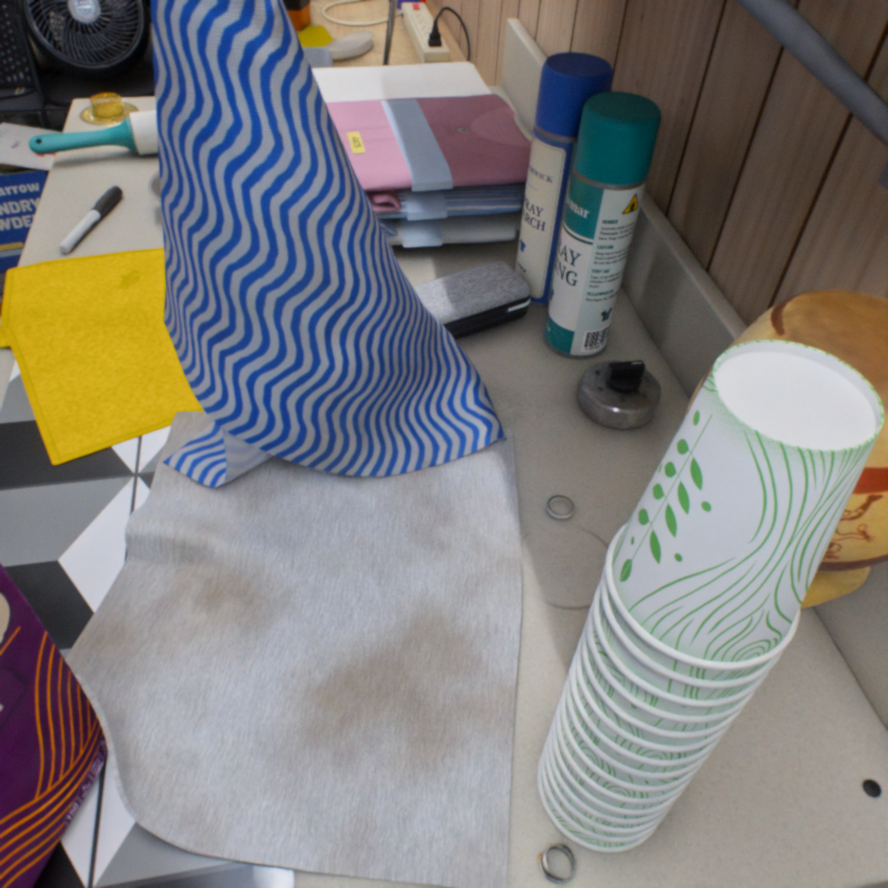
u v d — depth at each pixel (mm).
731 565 265
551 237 780
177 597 562
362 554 599
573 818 450
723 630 285
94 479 642
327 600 569
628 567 307
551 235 778
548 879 449
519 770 492
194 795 468
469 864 450
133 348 758
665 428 716
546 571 599
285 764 483
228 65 438
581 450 692
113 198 942
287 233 499
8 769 386
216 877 440
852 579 466
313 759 487
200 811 462
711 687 308
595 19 923
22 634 379
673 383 761
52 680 410
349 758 490
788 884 453
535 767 494
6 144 2242
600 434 707
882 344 352
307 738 496
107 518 614
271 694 514
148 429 682
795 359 267
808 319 362
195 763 481
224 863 446
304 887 441
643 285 815
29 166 2170
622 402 702
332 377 577
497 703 519
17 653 379
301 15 1596
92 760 460
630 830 434
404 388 651
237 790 471
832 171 549
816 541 258
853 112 413
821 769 501
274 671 526
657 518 283
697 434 256
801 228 590
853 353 346
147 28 2291
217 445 667
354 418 615
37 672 397
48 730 412
